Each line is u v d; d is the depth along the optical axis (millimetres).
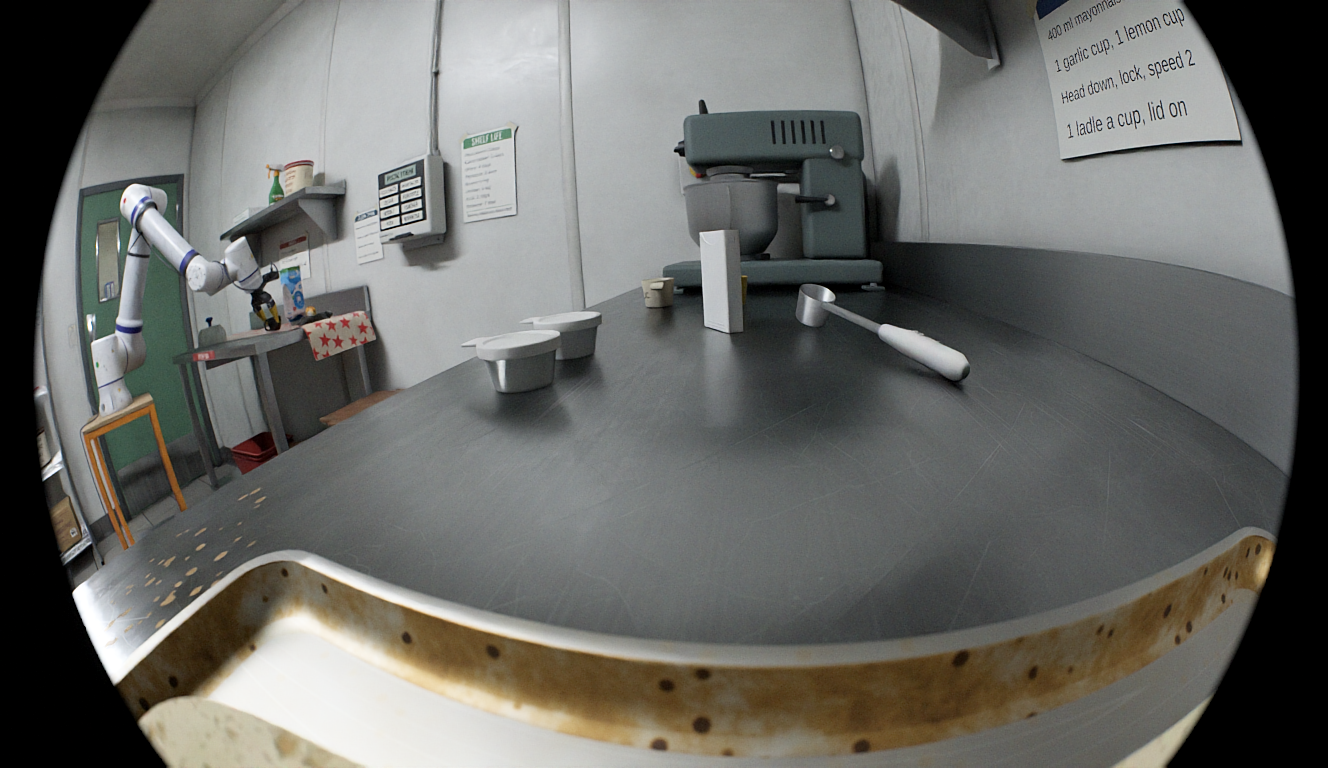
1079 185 310
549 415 278
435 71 1250
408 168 1267
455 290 1472
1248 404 98
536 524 162
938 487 160
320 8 1239
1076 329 329
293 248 1577
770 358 379
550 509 172
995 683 62
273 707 59
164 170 1421
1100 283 282
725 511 165
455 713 75
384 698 75
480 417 281
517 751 67
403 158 1377
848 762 60
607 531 157
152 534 111
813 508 160
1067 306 343
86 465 890
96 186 805
